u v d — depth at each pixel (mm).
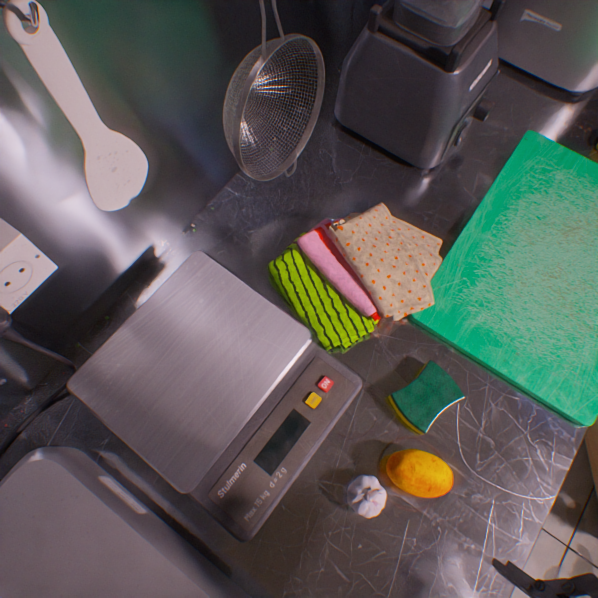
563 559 1357
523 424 655
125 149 417
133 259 685
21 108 405
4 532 512
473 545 596
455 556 591
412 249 727
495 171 820
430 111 697
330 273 683
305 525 600
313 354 640
